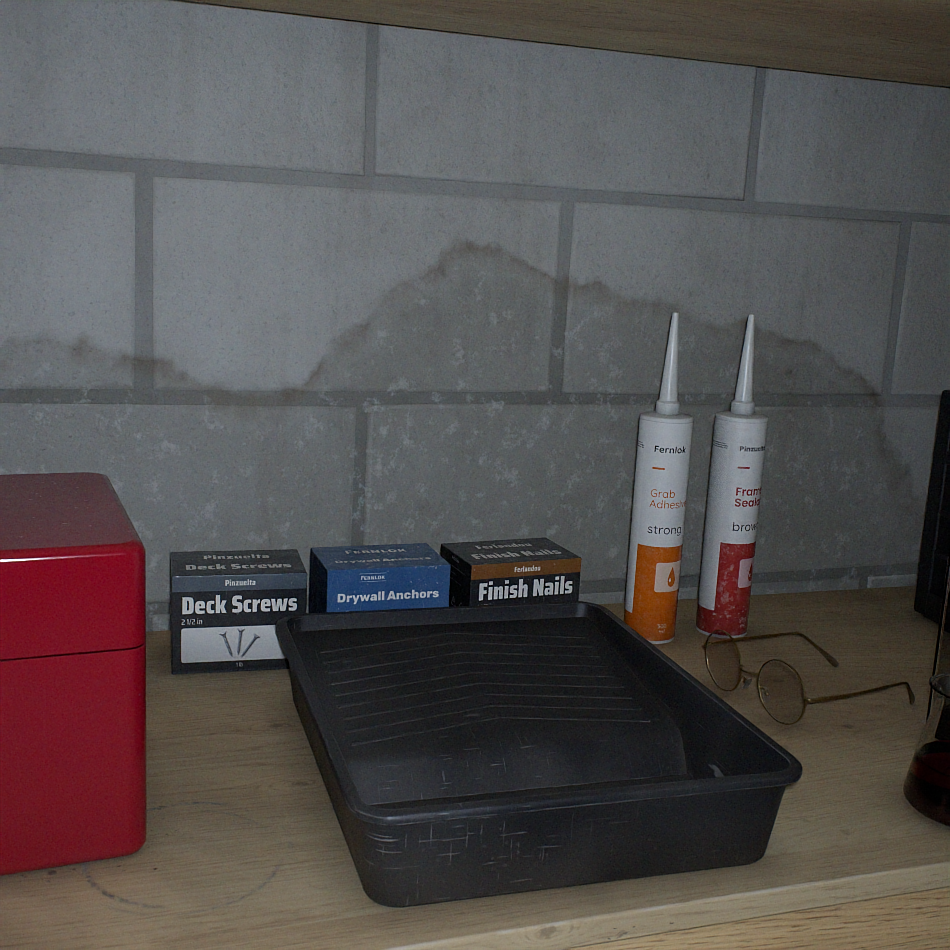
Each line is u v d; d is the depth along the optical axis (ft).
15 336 3.282
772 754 2.397
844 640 3.752
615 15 2.945
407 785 2.523
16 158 3.194
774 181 3.960
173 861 2.254
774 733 2.999
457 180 3.607
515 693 2.837
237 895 2.151
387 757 2.543
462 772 2.568
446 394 3.739
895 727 3.080
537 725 2.716
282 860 2.277
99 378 3.379
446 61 3.516
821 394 4.207
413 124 3.521
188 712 2.937
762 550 4.257
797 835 2.482
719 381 4.053
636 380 3.945
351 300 3.573
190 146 3.328
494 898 2.184
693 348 3.992
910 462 4.397
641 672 2.973
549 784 2.607
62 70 3.182
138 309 3.377
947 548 3.967
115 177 3.283
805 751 2.901
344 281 3.554
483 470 3.829
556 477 3.922
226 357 3.484
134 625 2.166
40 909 2.078
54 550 2.090
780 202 3.991
